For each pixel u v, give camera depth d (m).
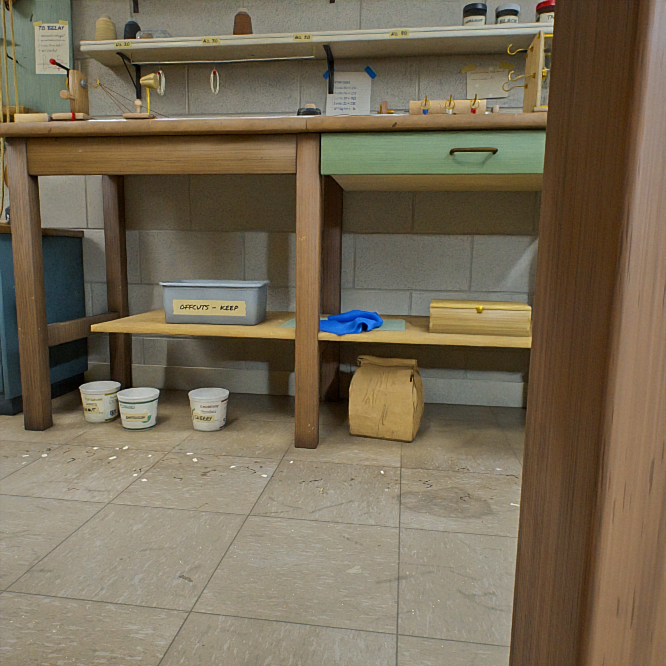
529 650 0.168
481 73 1.795
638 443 0.115
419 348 1.957
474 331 1.463
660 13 0.103
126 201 2.032
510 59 1.780
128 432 1.597
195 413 1.607
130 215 2.037
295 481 1.273
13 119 1.967
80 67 1.988
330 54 1.796
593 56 0.128
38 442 1.503
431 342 1.407
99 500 1.162
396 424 1.537
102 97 1.989
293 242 1.965
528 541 0.174
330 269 1.889
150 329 1.511
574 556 0.129
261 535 1.029
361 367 1.596
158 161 1.437
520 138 1.291
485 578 0.903
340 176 1.455
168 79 1.946
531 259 1.858
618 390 0.114
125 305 2.041
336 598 0.845
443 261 1.900
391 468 1.359
